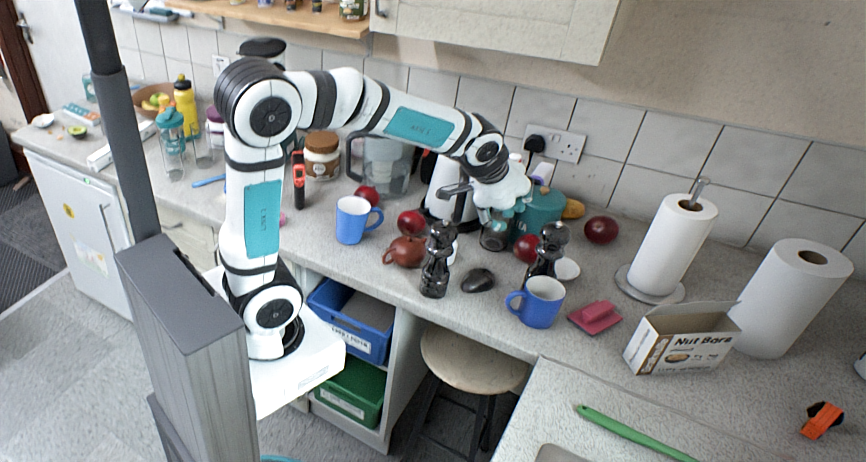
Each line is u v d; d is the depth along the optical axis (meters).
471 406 2.113
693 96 1.285
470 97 1.606
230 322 0.779
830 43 1.101
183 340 0.761
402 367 1.707
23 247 3.117
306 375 0.976
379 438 1.877
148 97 2.269
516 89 1.514
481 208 1.035
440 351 1.595
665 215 1.176
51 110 3.396
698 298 1.270
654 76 1.311
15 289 2.859
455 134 0.865
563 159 1.528
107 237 2.219
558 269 1.370
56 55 3.032
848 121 1.147
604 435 1.036
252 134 0.722
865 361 1.070
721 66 1.225
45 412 2.259
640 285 1.281
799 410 1.041
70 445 2.132
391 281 1.397
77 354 2.483
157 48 2.323
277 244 0.858
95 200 2.108
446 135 0.860
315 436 2.073
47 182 2.288
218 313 0.795
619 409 1.074
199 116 2.203
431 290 1.325
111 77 0.797
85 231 2.318
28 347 2.541
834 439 0.993
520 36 1.155
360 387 2.020
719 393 1.082
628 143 1.415
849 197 1.204
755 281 1.094
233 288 0.918
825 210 1.243
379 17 1.324
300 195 1.616
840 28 1.082
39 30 3.002
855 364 1.093
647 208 1.471
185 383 0.815
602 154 1.468
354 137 1.576
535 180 1.435
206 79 2.242
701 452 0.996
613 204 1.520
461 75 1.586
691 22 1.216
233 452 0.941
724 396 1.076
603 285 1.325
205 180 1.819
